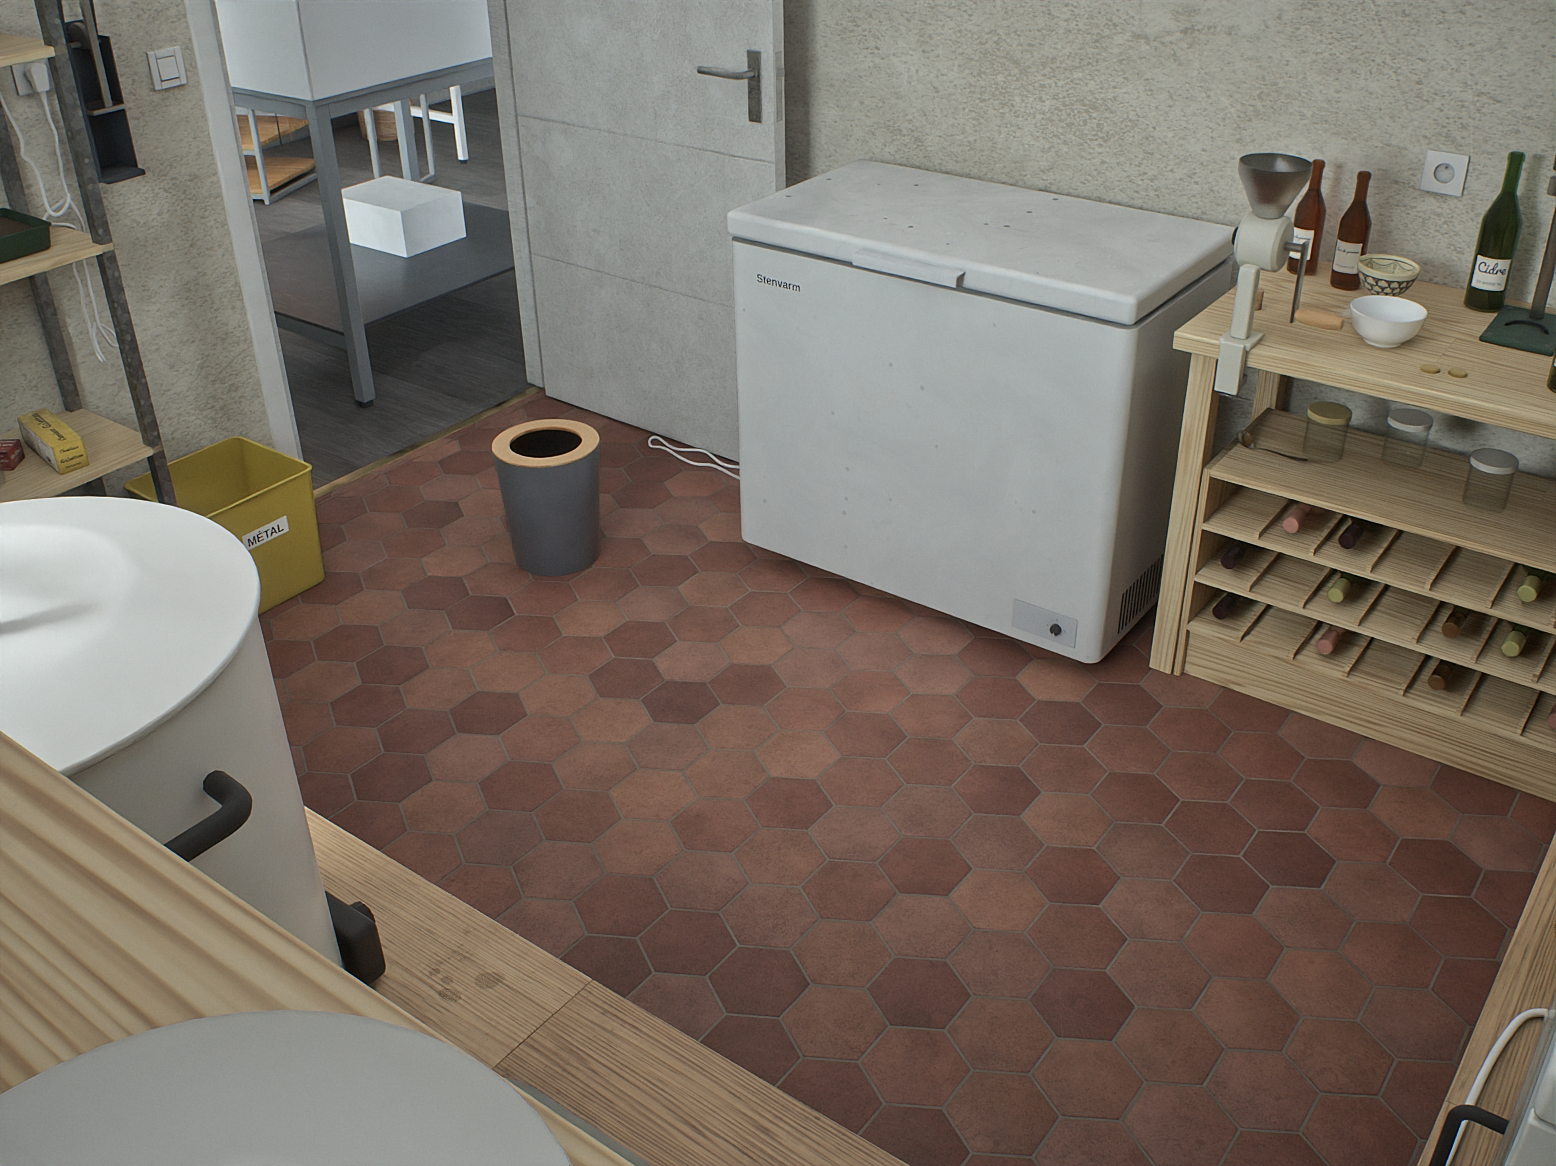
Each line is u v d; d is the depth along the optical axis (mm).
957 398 2949
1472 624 2768
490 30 3919
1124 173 3181
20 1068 377
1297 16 2819
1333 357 2549
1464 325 2677
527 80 3846
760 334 3193
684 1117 1045
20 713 776
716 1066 1085
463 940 1200
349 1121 349
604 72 3660
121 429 3029
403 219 4721
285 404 3590
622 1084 1071
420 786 2789
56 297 3035
